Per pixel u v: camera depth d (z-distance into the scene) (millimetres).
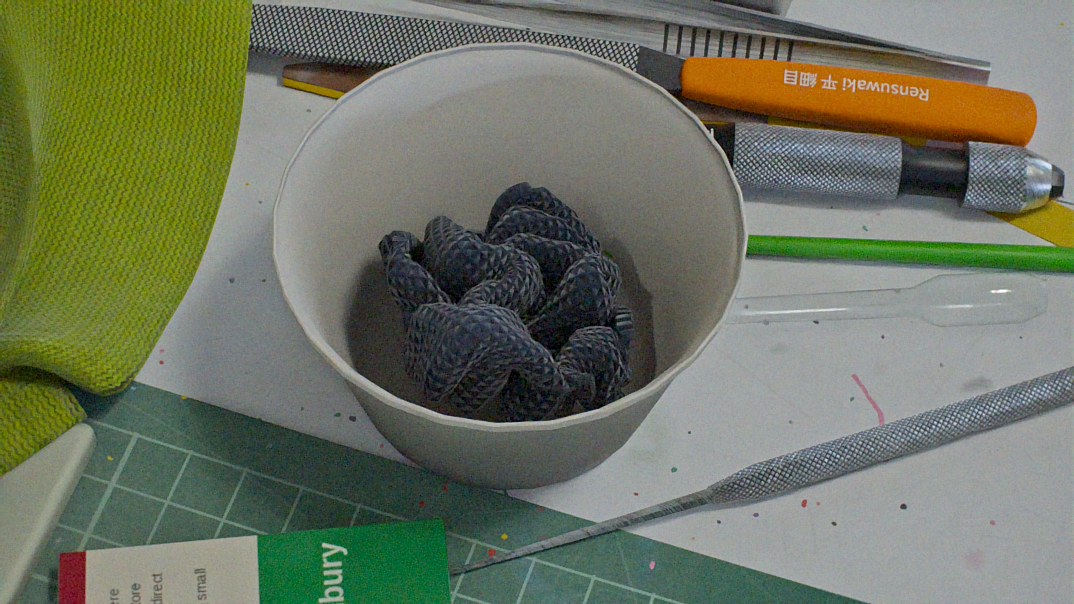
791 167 399
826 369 387
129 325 380
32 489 362
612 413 336
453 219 395
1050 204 408
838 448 372
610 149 381
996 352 390
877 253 397
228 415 378
